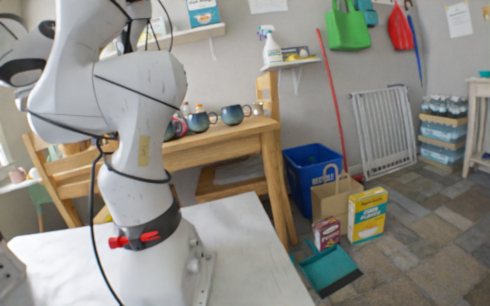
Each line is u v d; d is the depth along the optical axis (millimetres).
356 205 899
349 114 1575
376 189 939
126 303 223
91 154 594
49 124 201
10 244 440
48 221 1131
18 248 420
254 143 766
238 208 530
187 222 346
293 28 1342
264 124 726
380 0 1327
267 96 1452
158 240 271
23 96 345
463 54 1109
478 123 1082
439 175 1312
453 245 711
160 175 296
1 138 834
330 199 993
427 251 754
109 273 339
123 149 246
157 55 252
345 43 1277
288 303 245
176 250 280
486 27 834
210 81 1371
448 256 671
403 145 1745
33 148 533
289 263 320
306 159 1571
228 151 760
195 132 800
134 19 421
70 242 455
